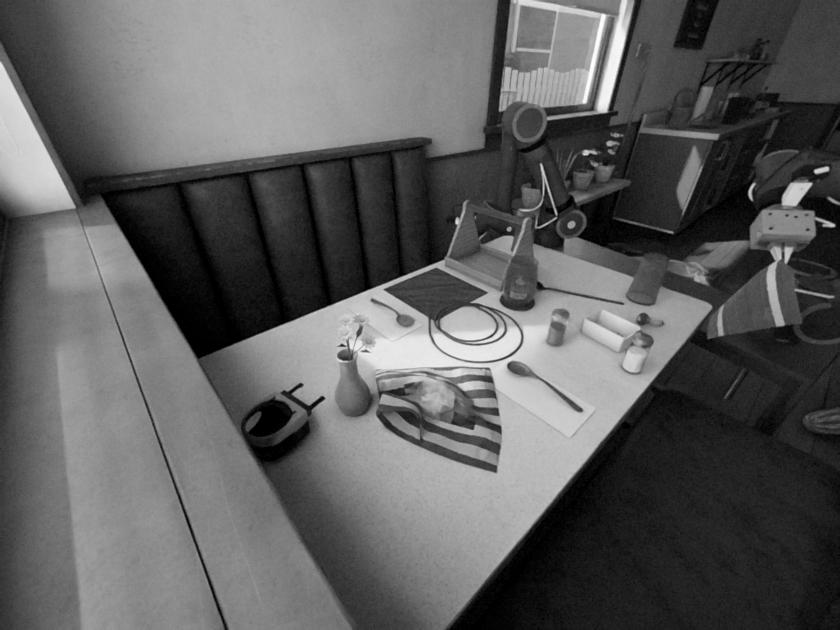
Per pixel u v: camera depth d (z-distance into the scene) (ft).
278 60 3.830
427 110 5.338
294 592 0.633
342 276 4.891
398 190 5.147
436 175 5.973
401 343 2.819
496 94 6.068
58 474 0.819
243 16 3.489
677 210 10.290
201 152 3.712
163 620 0.600
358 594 1.461
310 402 2.313
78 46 2.885
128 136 3.296
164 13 3.127
